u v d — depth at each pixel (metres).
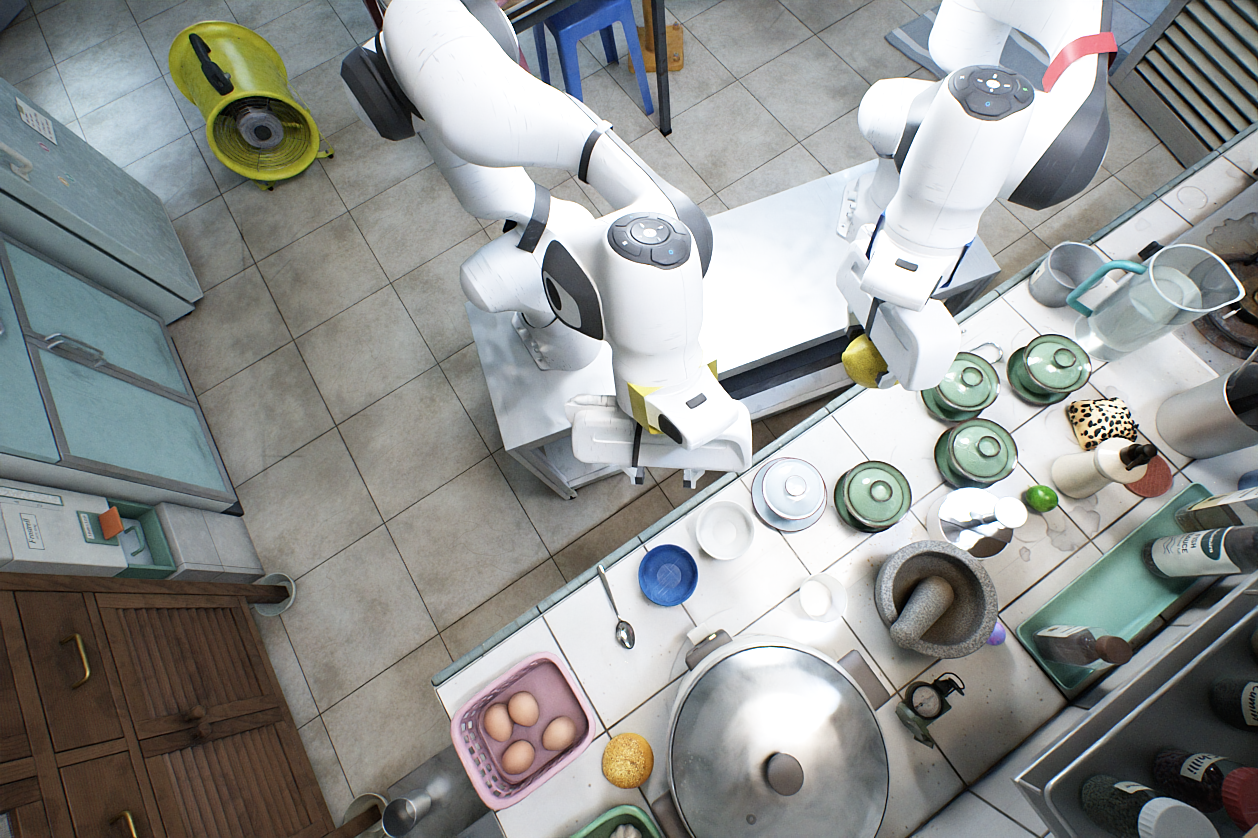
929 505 0.946
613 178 0.593
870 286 0.555
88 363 1.560
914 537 0.932
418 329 2.056
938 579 0.830
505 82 0.558
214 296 2.158
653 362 0.501
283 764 1.381
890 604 0.802
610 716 0.878
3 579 1.051
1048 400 0.974
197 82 2.002
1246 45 1.838
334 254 2.182
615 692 0.888
